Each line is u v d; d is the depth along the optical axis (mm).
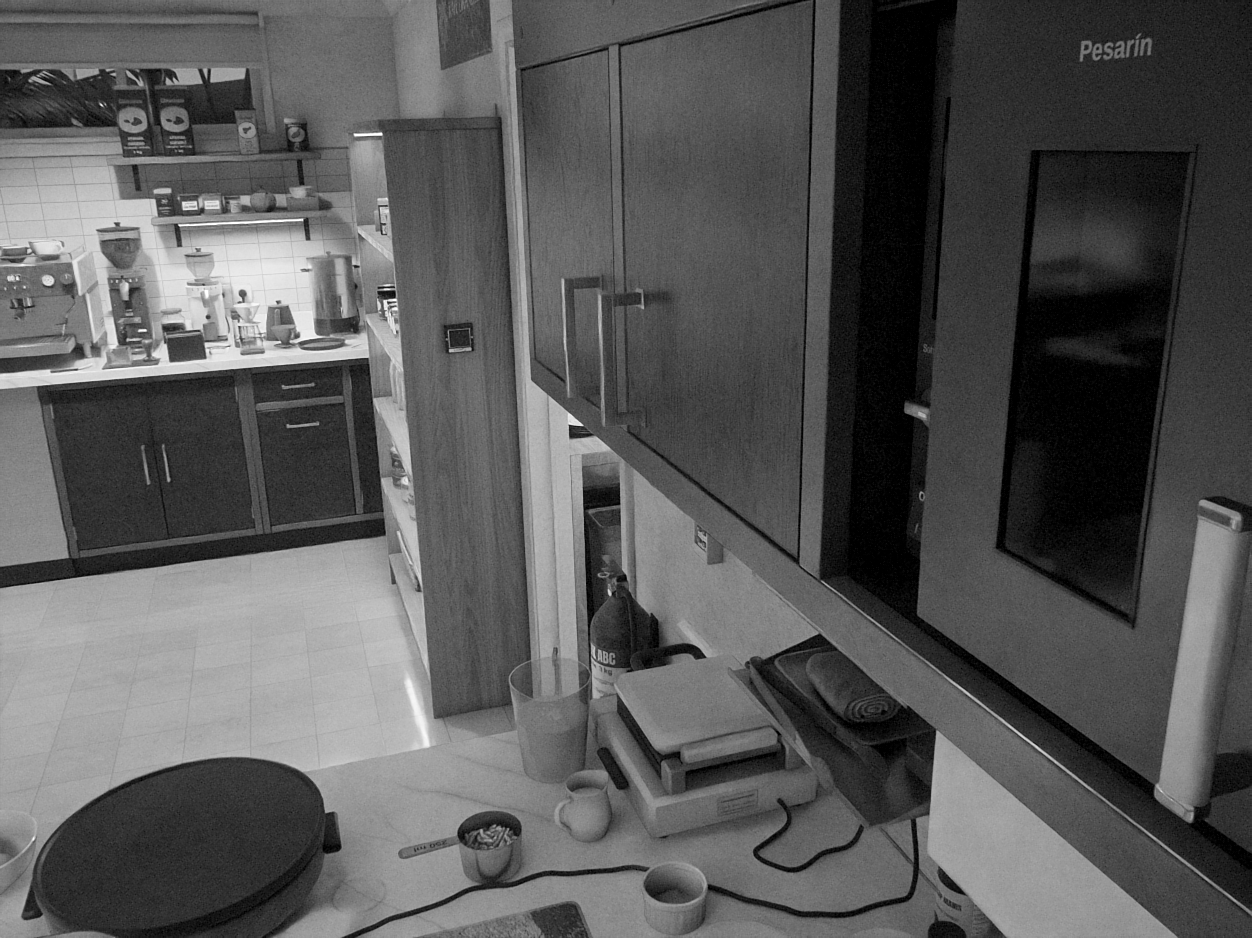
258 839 1305
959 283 548
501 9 2915
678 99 845
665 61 861
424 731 3394
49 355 4749
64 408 4428
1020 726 531
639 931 1254
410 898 1317
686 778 1427
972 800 679
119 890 1222
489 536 3347
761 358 756
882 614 656
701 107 804
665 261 915
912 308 679
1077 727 502
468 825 1383
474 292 3116
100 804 1382
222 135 4872
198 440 4636
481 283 3115
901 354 686
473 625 3415
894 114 637
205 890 1219
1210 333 405
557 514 3291
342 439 4837
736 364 798
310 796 1388
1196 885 427
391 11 4883
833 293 652
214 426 4641
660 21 859
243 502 4773
